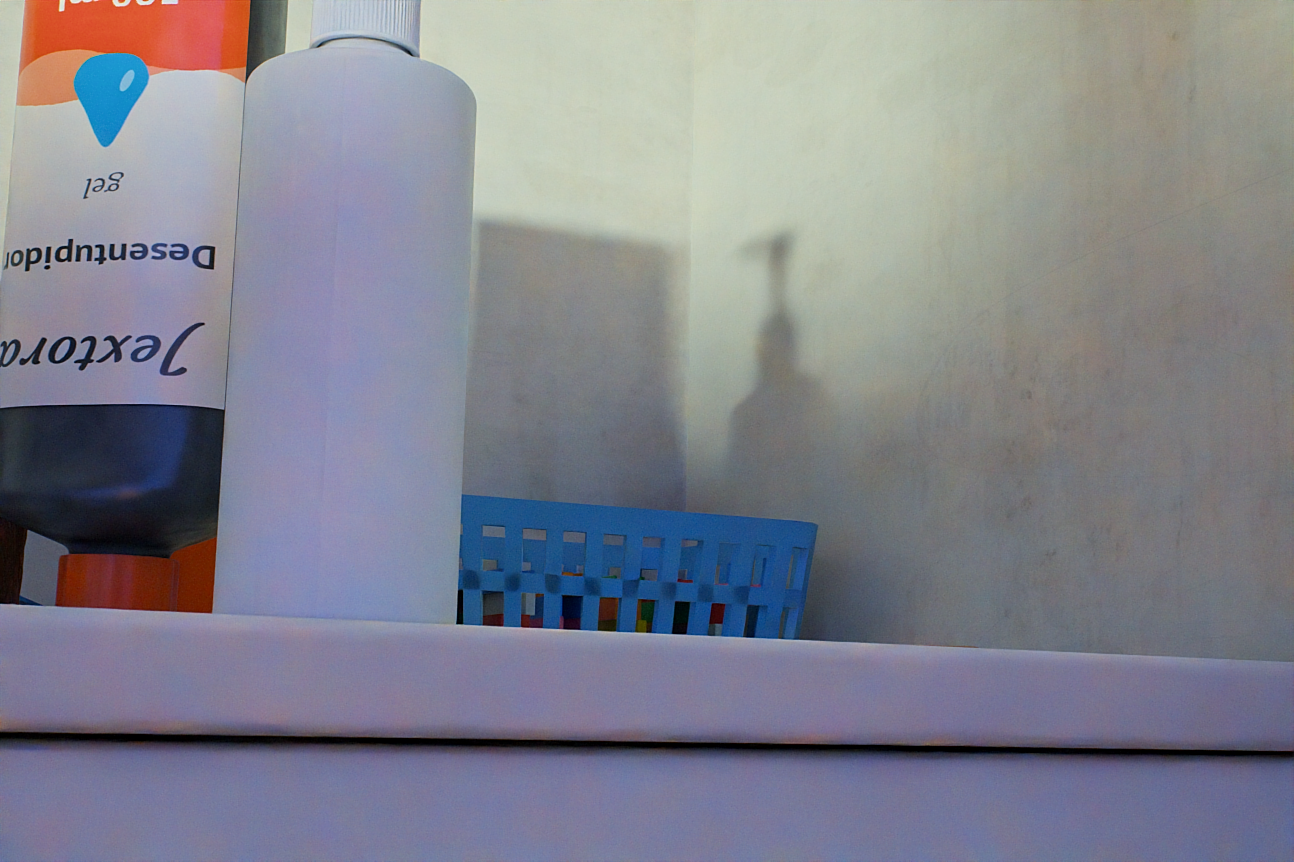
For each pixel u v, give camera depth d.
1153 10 0.662
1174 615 0.622
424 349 0.464
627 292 0.983
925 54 0.802
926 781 0.437
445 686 0.377
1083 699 0.452
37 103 0.573
